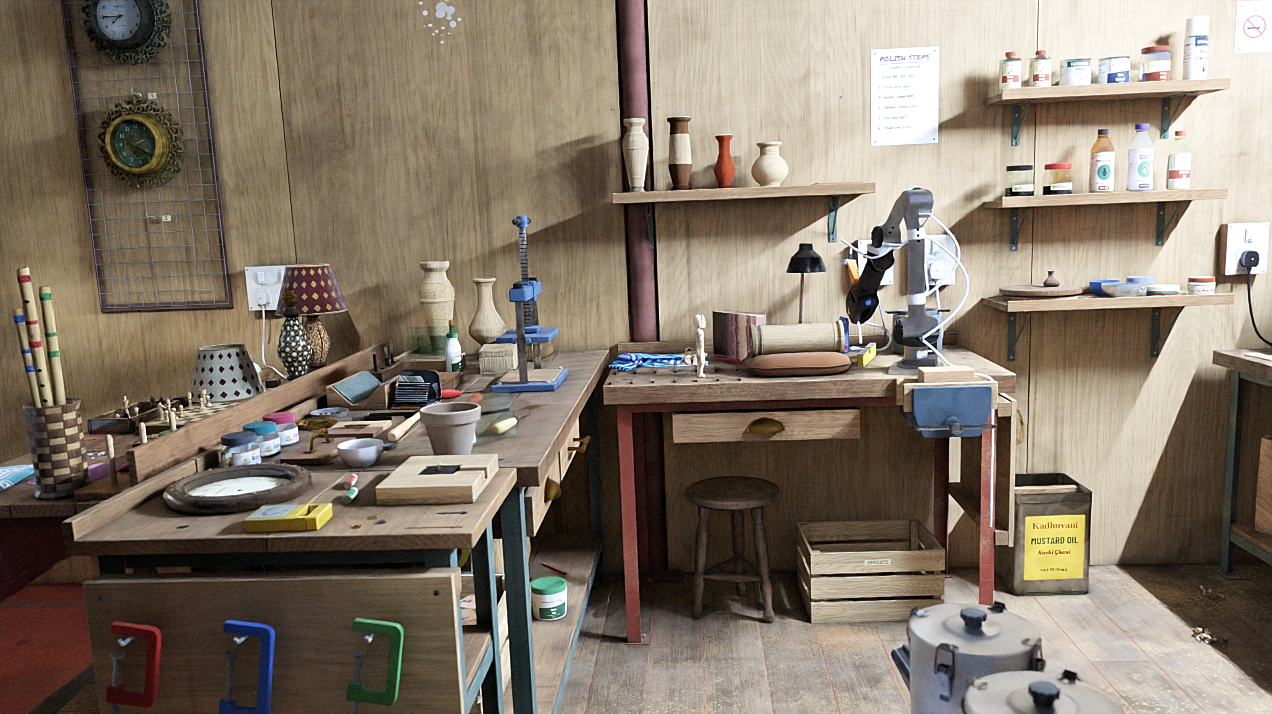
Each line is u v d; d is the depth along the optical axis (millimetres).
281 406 2438
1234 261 3046
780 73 3074
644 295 3194
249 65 3162
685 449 3290
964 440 3122
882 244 2814
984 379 2579
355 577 1410
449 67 3128
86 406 3384
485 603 1763
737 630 2885
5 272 3321
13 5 3173
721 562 3049
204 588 1423
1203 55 2884
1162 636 2735
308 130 3186
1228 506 3106
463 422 1787
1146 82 2850
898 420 3234
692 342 3208
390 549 1416
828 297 3180
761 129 3105
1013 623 1210
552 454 1928
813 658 2688
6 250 3309
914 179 3104
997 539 2705
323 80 3157
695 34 3069
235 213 3244
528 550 2851
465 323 3262
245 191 3230
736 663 2677
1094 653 2650
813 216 3141
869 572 2886
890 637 2798
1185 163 2925
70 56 3174
